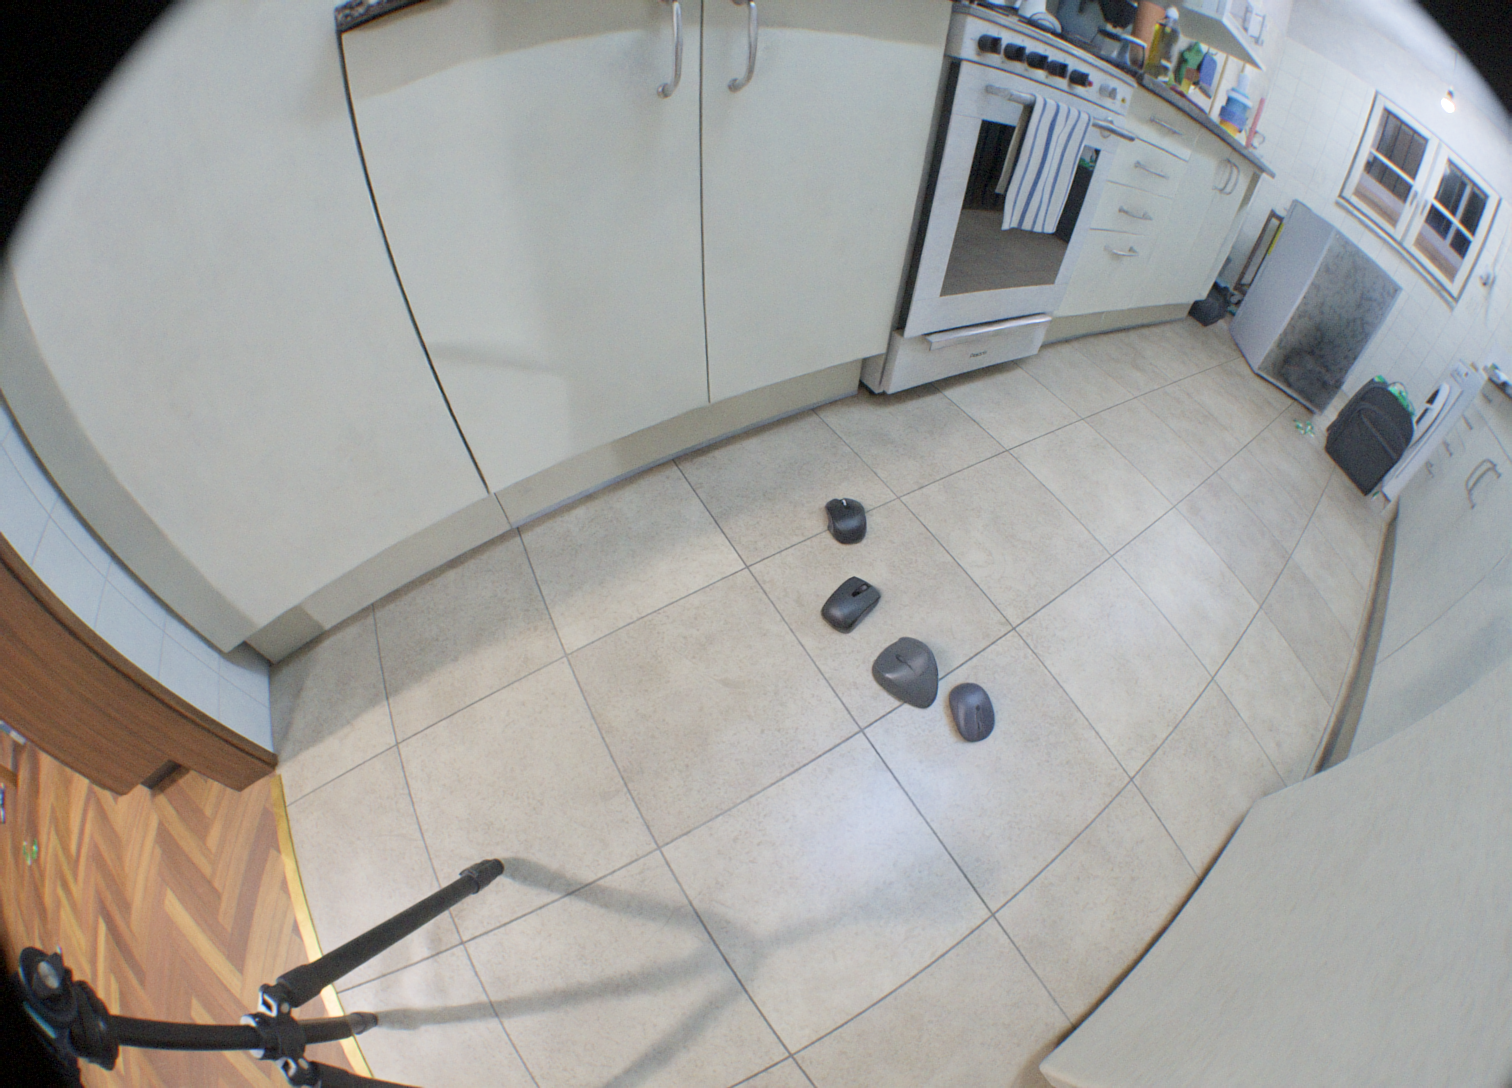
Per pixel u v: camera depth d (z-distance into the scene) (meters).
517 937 0.572
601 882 0.627
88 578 0.247
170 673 0.412
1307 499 1.220
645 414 0.824
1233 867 0.560
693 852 0.661
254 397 0.385
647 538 0.917
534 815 0.663
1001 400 1.214
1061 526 1.006
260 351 0.355
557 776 0.695
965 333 1.013
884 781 0.728
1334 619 0.962
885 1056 0.529
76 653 0.213
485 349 0.573
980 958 0.601
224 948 0.424
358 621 0.787
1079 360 1.389
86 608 0.238
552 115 0.378
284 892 0.520
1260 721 0.800
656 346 0.731
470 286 0.494
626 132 0.442
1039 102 0.531
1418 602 0.645
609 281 0.603
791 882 0.649
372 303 0.424
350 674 0.734
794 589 0.882
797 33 0.405
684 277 0.660
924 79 0.523
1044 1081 0.498
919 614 0.874
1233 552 1.032
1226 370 1.598
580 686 0.769
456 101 0.301
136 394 0.237
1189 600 0.939
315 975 0.242
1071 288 1.140
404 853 0.603
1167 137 0.770
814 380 1.067
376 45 0.185
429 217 0.393
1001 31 0.447
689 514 0.950
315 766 0.641
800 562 0.911
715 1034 0.536
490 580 0.852
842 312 0.870
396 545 0.765
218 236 0.218
